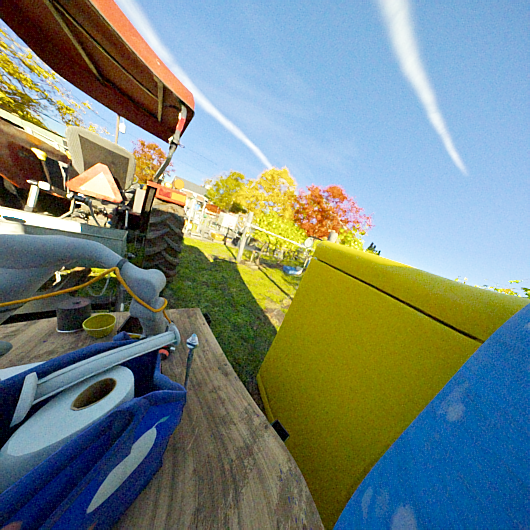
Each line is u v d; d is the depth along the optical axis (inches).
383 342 17.90
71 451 5.80
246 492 11.30
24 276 9.56
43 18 48.12
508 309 10.00
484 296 11.04
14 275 9.39
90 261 31.38
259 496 11.35
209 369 22.55
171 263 60.92
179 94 44.19
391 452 2.87
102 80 55.43
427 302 14.62
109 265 10.80
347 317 24.23
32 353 15.04
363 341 20.48
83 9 40.68
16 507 5.35
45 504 5.96
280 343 39.33
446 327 12.41
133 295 11.41
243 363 49.79
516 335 1.98
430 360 12.73
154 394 8.30
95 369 8.08
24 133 37.31
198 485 10.88
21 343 15.62
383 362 16.98
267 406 35.69
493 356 2.06
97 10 33.13
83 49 47.89
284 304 110.13
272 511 11.07
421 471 2.22
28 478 5.26
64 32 48.48
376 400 15.86
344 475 15.97
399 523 2.31
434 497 2.02
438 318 13.23
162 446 9.70
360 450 15.27
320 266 33.77
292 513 11.33
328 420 20.35
